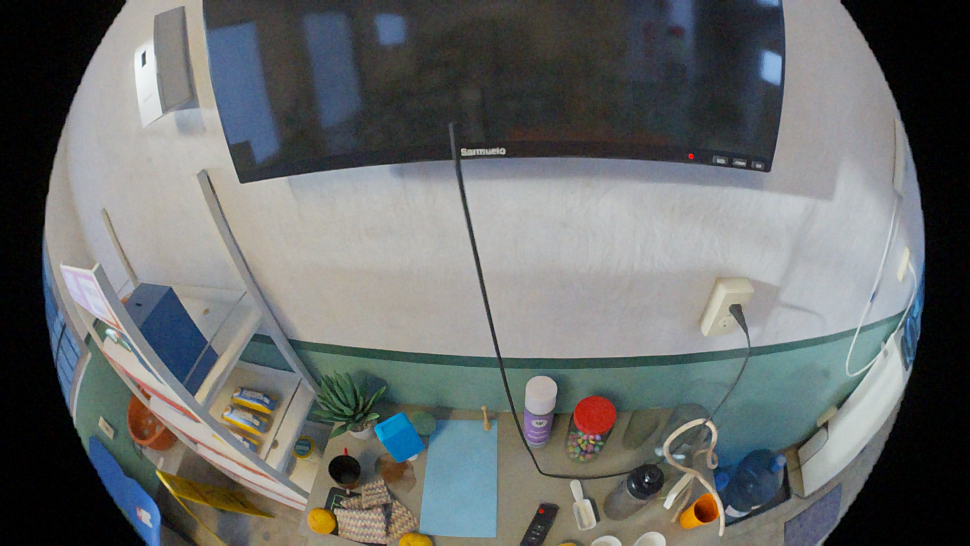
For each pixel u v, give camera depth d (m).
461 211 0.520
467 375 0.776
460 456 0.767
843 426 0.749
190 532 0.885
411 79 0.325
